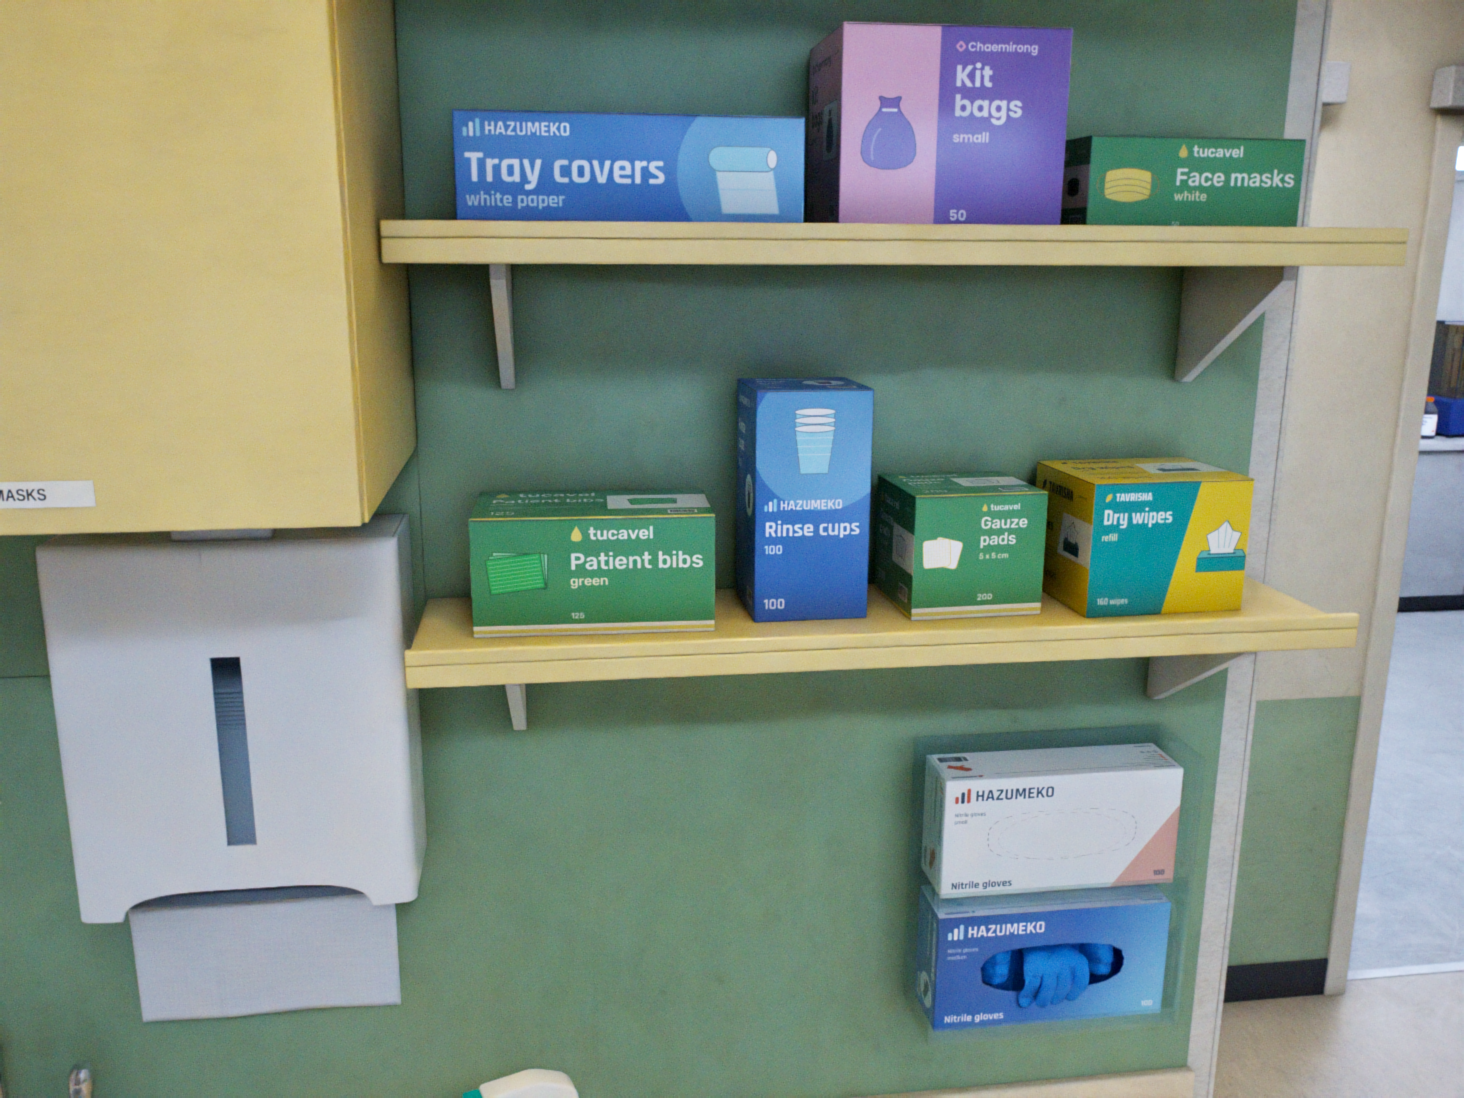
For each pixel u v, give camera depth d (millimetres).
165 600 989
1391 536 2849
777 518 1043
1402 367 2771
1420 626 6204
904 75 942
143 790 1023
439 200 1055
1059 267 1144
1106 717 1259
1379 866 3782
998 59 948
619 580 1018
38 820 1128
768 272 1108
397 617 1028
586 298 1091
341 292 743
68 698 1001
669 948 1249
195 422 748
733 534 1159
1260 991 3098
